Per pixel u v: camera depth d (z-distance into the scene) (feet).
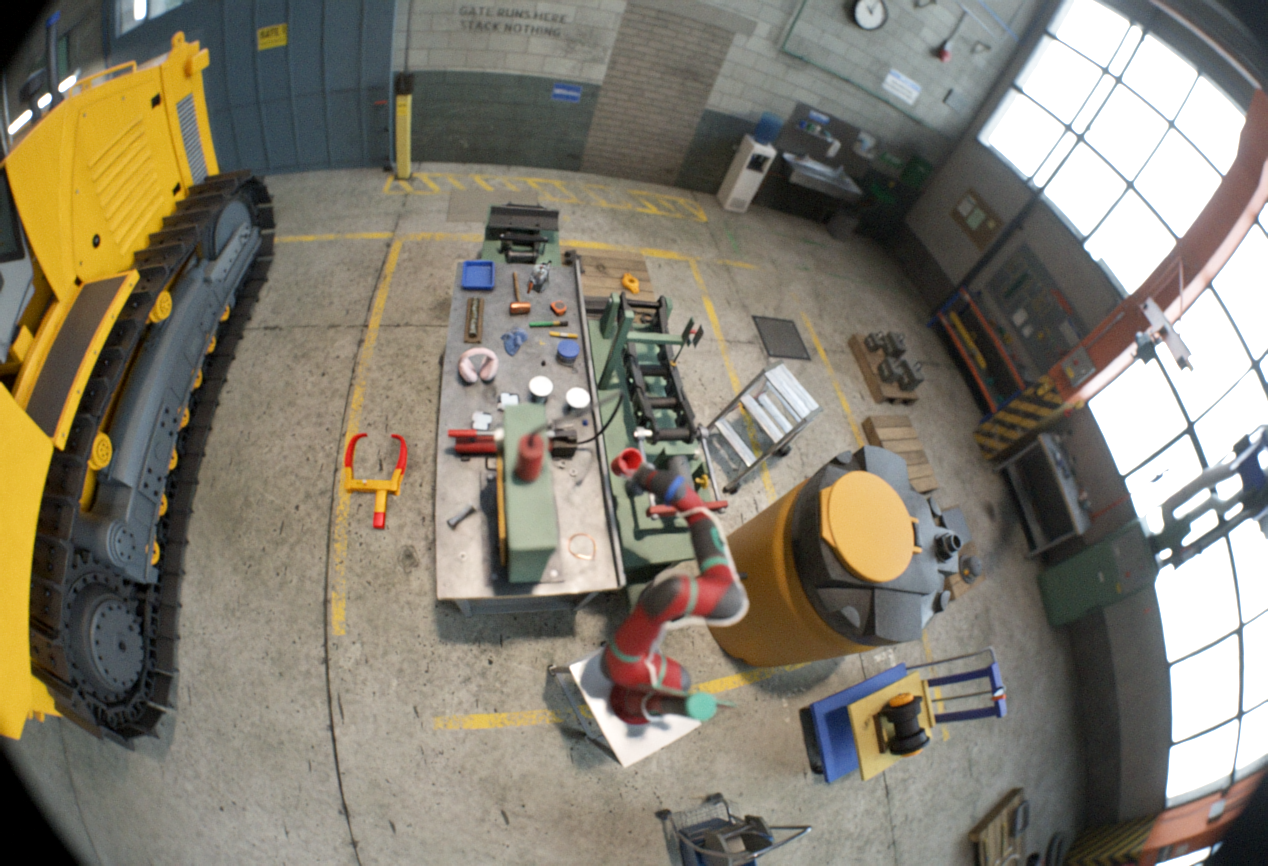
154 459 4.892
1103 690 8.250
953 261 17.315
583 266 12.204
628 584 7.023
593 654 6.870
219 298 7.182
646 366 7.302
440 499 5.413
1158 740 4.590
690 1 10.538
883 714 6.425
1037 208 12.481
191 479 6.130
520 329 7.190
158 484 4.962
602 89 13.138
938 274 18.275
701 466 6.552
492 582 4.990
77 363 2.804
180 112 4.787
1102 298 10.296
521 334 7.087
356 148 12.221
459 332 6.888
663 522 6.584
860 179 17.684
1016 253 13.904
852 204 18.973
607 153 15.481
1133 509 8.988
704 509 4.552
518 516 3.908
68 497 2.377
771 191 18.021
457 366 6.544
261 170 11.272
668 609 3.424
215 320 7.118
